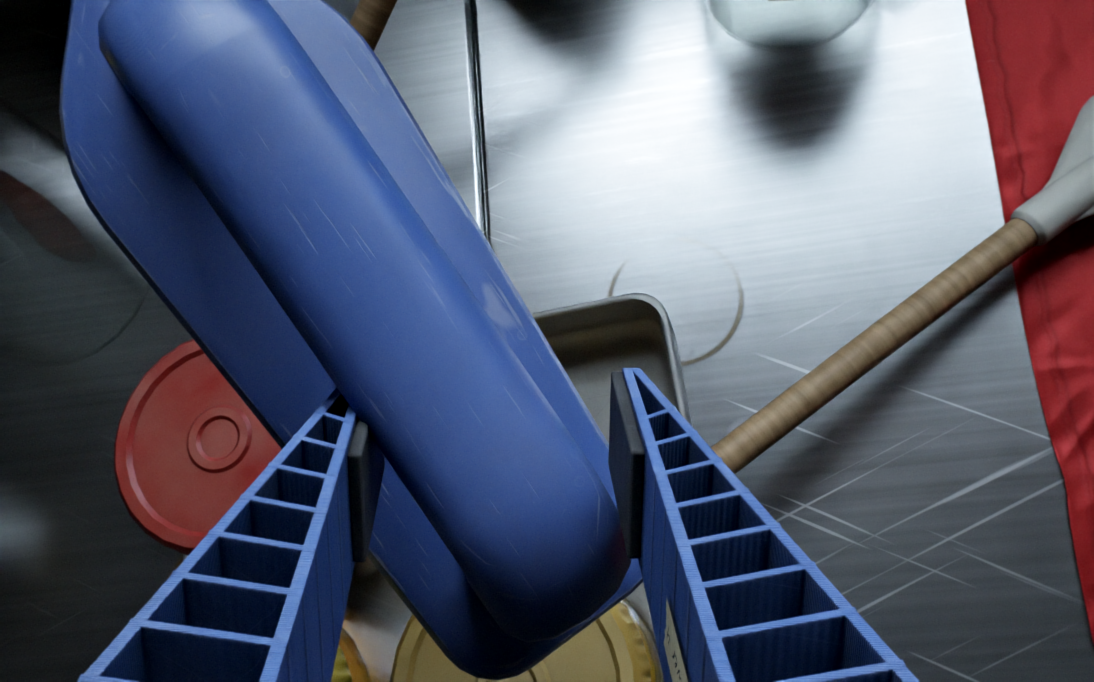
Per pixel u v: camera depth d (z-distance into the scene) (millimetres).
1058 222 400
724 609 135
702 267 448
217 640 123
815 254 439
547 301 458
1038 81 439
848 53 459
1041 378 409
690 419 421
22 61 547
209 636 123
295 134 179
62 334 502
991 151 436
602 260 458
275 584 144
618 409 190
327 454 170
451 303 181
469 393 178
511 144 481
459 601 221
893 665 119
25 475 486
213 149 178
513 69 490
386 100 230
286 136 179
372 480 186
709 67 471
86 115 222
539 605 182
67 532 475
